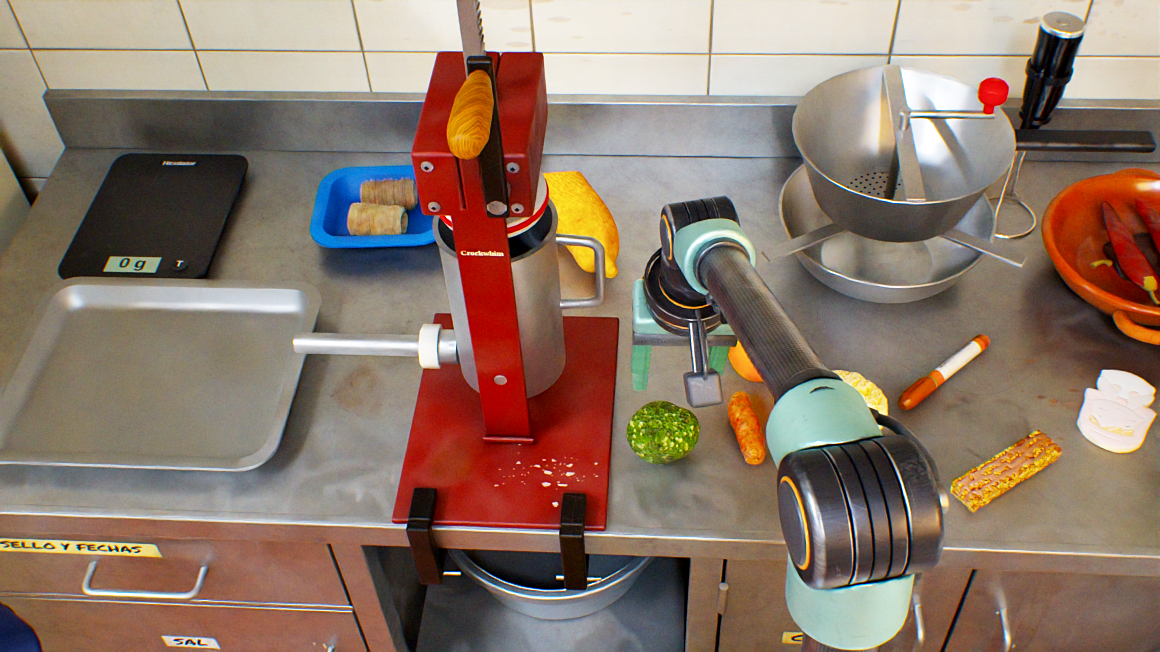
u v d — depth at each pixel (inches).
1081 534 41.65
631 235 52.92
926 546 20.32
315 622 51.13
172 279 50.79
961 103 48.15
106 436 46.29
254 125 56.89
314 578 48.27
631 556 59.68
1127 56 51.63
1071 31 44.67
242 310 50.57
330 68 54.99
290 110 56.05
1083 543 41.40
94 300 51.09
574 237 40.50
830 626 21.80
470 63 31.02
